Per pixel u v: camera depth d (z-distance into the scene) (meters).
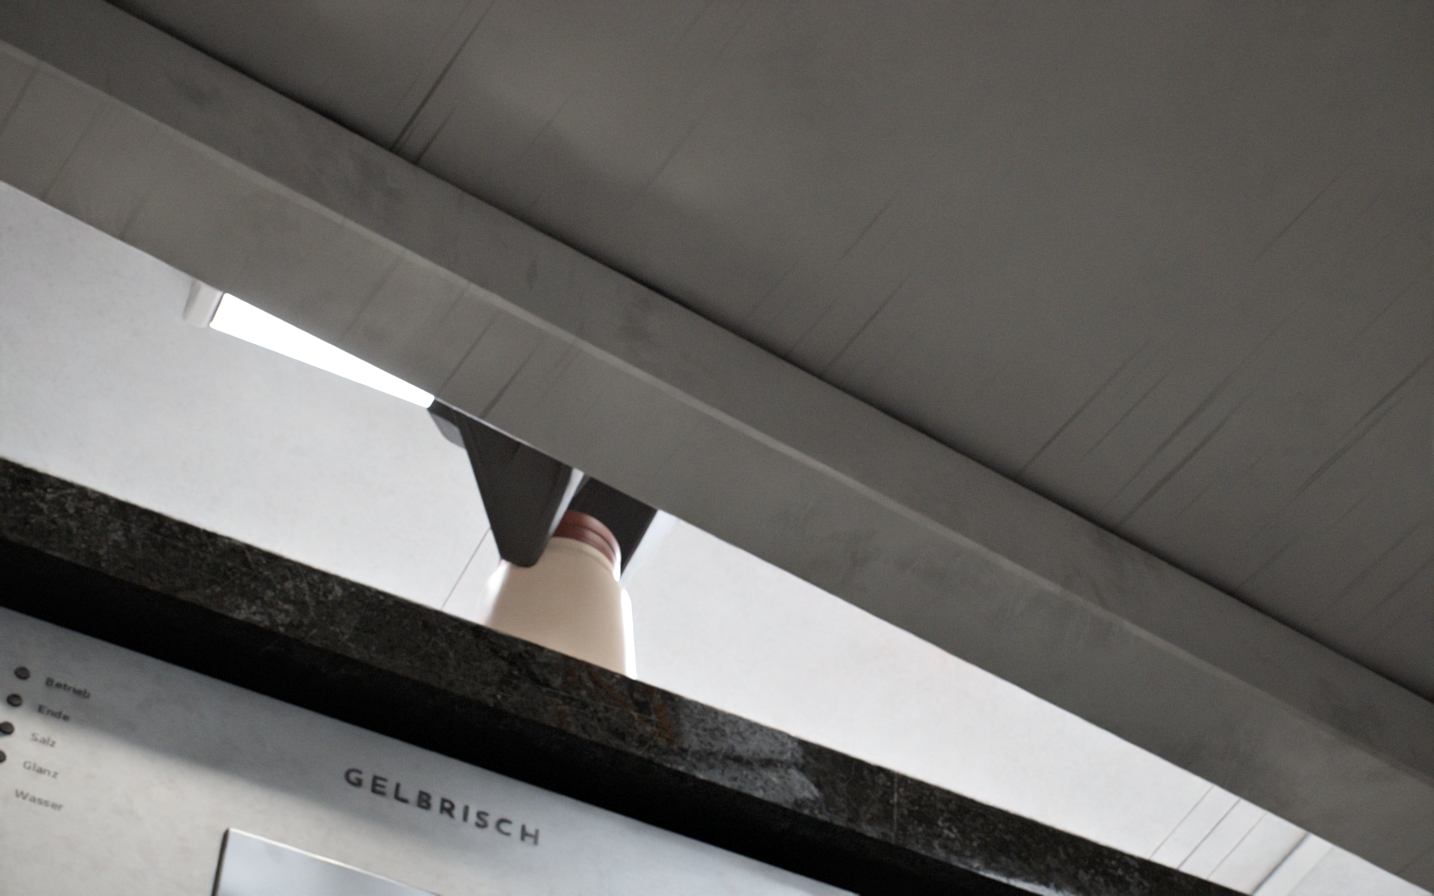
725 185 0.698
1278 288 0.716
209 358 1.316
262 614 0.744
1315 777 0.778
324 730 0.747
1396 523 0.767
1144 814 1.511
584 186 0.698
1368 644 0.797
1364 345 0.727
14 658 0.716
